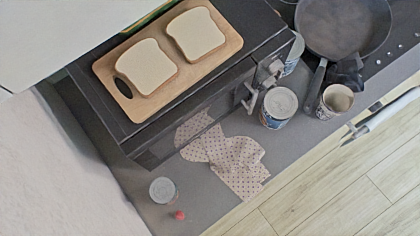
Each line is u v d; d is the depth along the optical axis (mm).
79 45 465
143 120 714
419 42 1038
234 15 781
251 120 994
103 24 460
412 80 1975
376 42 1021
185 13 752
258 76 835
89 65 757
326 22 1059
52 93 966
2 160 434
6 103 583
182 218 903
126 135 713
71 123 926
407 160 1858
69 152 721
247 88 864
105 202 719
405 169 1846
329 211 1797
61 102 994
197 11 753
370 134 1899
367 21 1055
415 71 1021
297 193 1824
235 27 774
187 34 739
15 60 419
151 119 721
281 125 955
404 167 1849
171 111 726
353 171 1848
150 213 932
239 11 783
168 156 930
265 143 975
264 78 889
